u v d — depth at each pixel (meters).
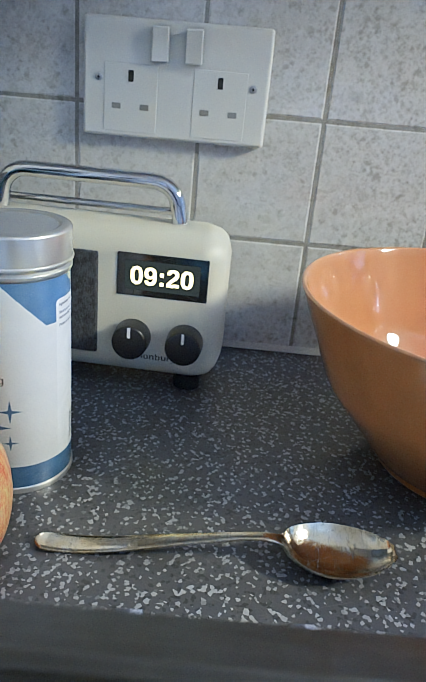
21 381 0.325
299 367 0.536
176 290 0.441
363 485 0.385
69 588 0.292
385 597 0.302
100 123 0.489
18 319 0.311
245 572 0.310
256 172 0.505
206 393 0.480
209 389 0.486
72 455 0.387
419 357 0.287
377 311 0.475
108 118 0.487
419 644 0.106
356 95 0.478
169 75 0.473
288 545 0.318
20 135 0.506
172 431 0.425
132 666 0.090
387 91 0.476
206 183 0.511
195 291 0.440
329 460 0.408
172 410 0.451
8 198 0.464
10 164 0.451
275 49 0.469
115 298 0.450
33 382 0.329
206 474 0.383
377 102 0.479
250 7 0.460
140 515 0.343
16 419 0.333
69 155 0.510
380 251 0.476
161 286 0.441
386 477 0.395
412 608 0.297
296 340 0.560
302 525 0.330
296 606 0.293
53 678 0.088
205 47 0.463
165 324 0.453
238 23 0.464
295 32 0.464
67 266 0.325
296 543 0.323
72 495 0.354
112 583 0.297
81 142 0.505
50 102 0.495
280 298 0.546
